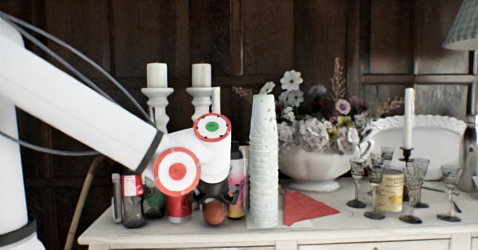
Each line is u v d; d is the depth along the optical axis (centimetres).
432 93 140.2
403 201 103.1
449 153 129.6
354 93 137.2
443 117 129.0
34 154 134.1
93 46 131.4
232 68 134.2
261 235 81.6
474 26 103.2
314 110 113.2
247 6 133.1
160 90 111.2
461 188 112.5
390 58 137.8
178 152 52.1
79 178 134.9
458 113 141.5
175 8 131.2
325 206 98.9
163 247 82.8
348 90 137.0
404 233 83.3
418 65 138.1
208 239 80.9
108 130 48.7
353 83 136.8
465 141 110.8
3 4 128.3
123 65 132.9
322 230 83.0
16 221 58.2
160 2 131.2
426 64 138.6
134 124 51.1
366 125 115.5
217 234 81.4
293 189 116.8
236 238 81.2
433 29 137.4
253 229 83.5
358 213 93.6
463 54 139.1
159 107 114.5
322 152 109.4
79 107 47.1
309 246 84.3
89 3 129.8
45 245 137.7
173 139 60.6
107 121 48.7
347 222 87.2
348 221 87.9
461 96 140.8
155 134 52.5
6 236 55.5
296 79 112.6
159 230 83.2
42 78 45.4
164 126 116.5
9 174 57.1
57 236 137.1
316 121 110.0
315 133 100.6
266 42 134.8
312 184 115.1
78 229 137.9
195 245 83.1
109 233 81.3
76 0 129.4
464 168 111.3
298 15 133.2
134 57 132.9
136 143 50.3
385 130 128.6
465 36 104.5
